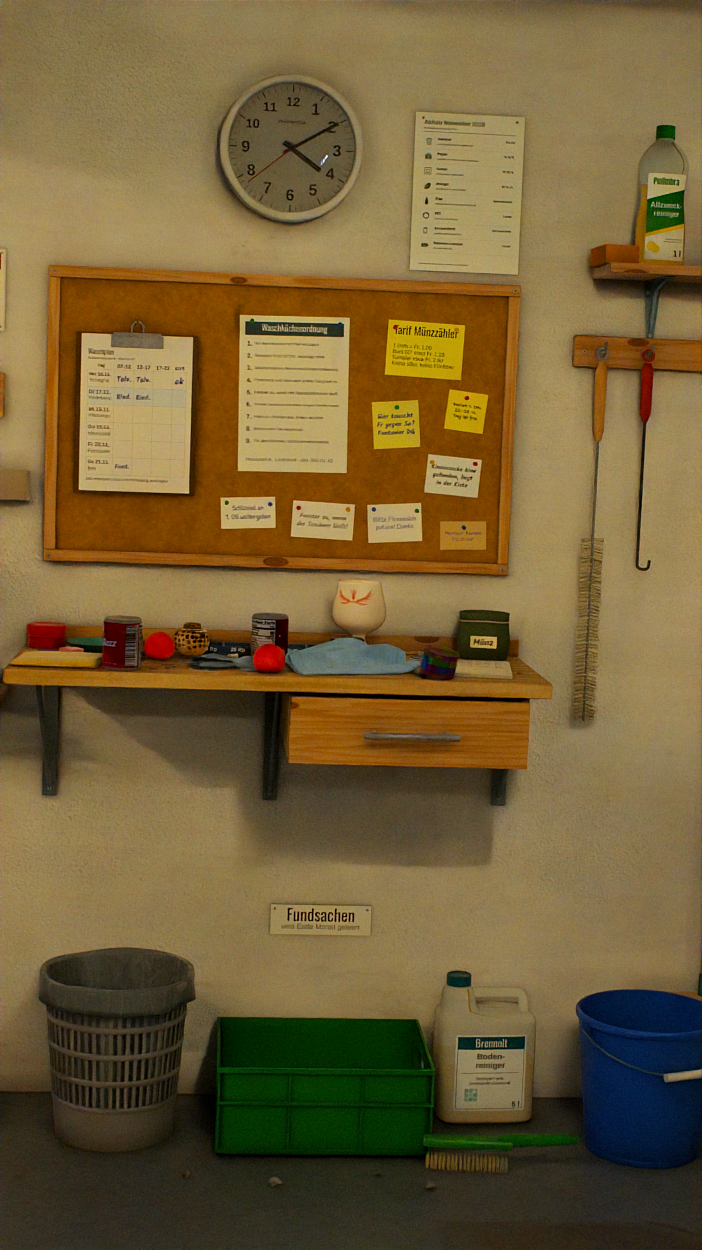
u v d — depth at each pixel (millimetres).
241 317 3598
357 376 3627
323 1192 3309
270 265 3610
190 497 3630
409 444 3648
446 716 3320
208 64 3557
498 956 3792
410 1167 3436
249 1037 3723
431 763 3328
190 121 3566
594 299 3658
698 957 3820
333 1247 3090
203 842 3722
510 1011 3688
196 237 3591
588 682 3695
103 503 3619
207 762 3705
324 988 3772
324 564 3656
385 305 3616
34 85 3535
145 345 3577
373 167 3601
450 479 3661
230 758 3708
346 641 3487
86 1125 3452
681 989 3825
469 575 3698
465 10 3578
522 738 3335
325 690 3298
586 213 3640
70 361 3585
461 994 3657
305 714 3302
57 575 3642
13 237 3565
